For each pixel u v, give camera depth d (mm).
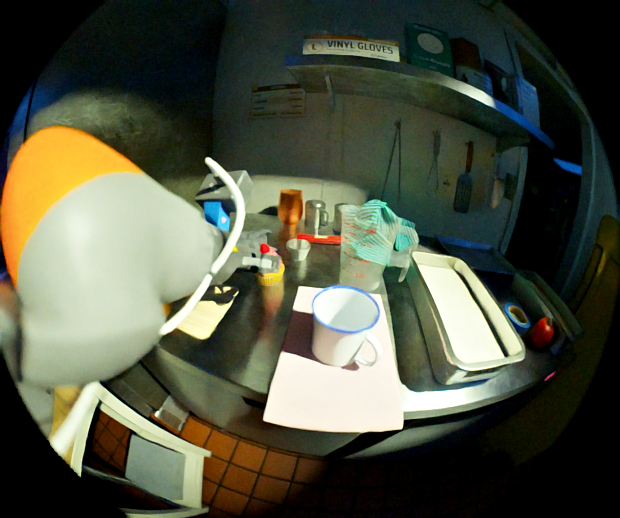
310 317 322
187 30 296
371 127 598
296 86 577
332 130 634
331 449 376
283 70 552
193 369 225
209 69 505
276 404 186
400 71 301
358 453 386
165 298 135
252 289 384
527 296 284
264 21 435
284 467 538
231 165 768
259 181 777
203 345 253
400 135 553
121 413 203
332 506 327
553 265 2150
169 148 489
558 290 572
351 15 373
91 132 210
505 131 352
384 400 184
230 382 209
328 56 321
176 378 314
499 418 215
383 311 336
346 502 341
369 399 188
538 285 314
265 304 349
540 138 214
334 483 453
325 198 751
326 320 297
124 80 224
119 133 293
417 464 462
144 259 88
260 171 757
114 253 65
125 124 300
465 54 243
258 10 399
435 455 475
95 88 156
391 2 282
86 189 51
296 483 458
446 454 452
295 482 463
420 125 547
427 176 623
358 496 366
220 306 329
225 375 215
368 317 259
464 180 559
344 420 167
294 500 365
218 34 433
